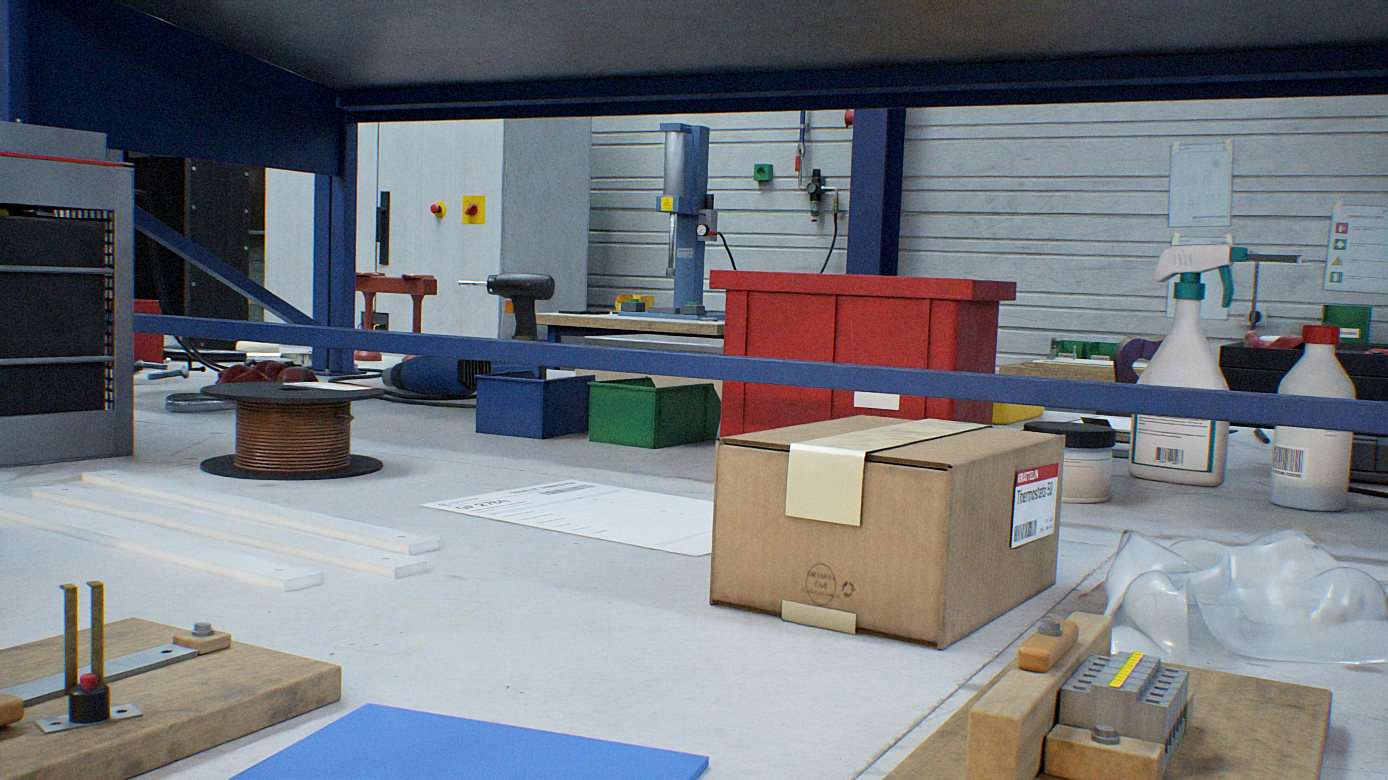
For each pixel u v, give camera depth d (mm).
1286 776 532
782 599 811
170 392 2025
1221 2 1497
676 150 4894
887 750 597
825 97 1974
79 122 1943
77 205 1302
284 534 971
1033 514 875
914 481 759
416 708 625
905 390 1228
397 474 1320
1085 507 1285
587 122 5560
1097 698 532
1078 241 5049
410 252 5315
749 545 821
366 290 2826
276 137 2280
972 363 1420
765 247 5686
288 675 610
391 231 5356
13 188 1249
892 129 5349
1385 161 4530
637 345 2221
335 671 626
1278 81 1677
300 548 932
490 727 591
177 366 2507
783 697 663
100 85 1969
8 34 1819
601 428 1628
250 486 1217
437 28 1925
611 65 2023
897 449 807
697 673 698
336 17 1923
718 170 5765
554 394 1658
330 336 1570
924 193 5327
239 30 2048
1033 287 5136
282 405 1282
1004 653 759
